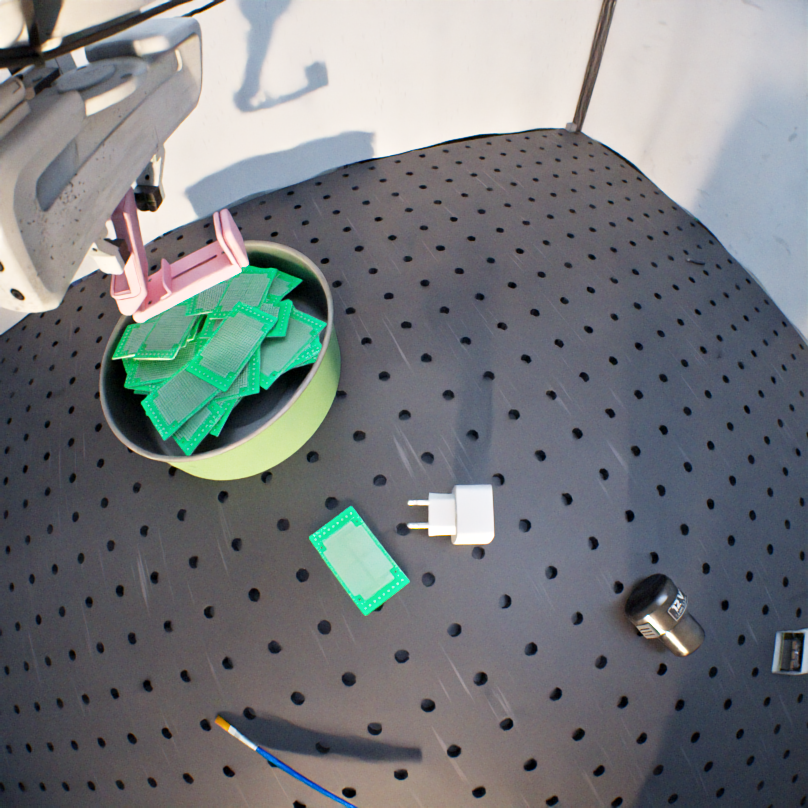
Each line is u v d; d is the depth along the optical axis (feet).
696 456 1.133
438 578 0.983
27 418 1.193
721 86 1.193
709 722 0.696
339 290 1.470
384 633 0.910
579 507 1.069
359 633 0.909
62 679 0.727
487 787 0.685
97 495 1.059
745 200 1.452
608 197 1.846
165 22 0.394
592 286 1.496
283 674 0.845
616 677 0.820
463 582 0.976
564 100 2.081
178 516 1.053
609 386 1.266
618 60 1.676
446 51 1.553
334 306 1.430
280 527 1.073
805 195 1.102
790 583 0.874
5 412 1.204
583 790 0.652
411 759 0.736
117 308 1.469
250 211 1.757
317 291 1.246
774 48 0.804
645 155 1.956
